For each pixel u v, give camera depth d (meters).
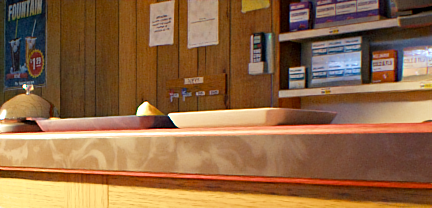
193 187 0.547
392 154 0.398
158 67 3.289
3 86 4.355
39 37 4.036
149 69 3.337
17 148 0.706
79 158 0.627
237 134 0.489
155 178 0.580
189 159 0.524
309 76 2.640
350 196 0.441
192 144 0.521
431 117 2.271
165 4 3.238
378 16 2.269
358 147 0.415
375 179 0.407
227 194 0.520
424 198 0.402
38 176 0.711
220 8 2.985
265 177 0.472
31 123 0.781
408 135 0.390
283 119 0.493
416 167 0.387
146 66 3.352
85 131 0.629
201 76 3.058
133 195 0.601
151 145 0.555
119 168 0.586
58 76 3.905
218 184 0.527
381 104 2.412
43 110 0.788
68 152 0.640
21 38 4.183
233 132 0.492
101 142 0.603
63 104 3.874
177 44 3.189
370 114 2.446
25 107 0.784
